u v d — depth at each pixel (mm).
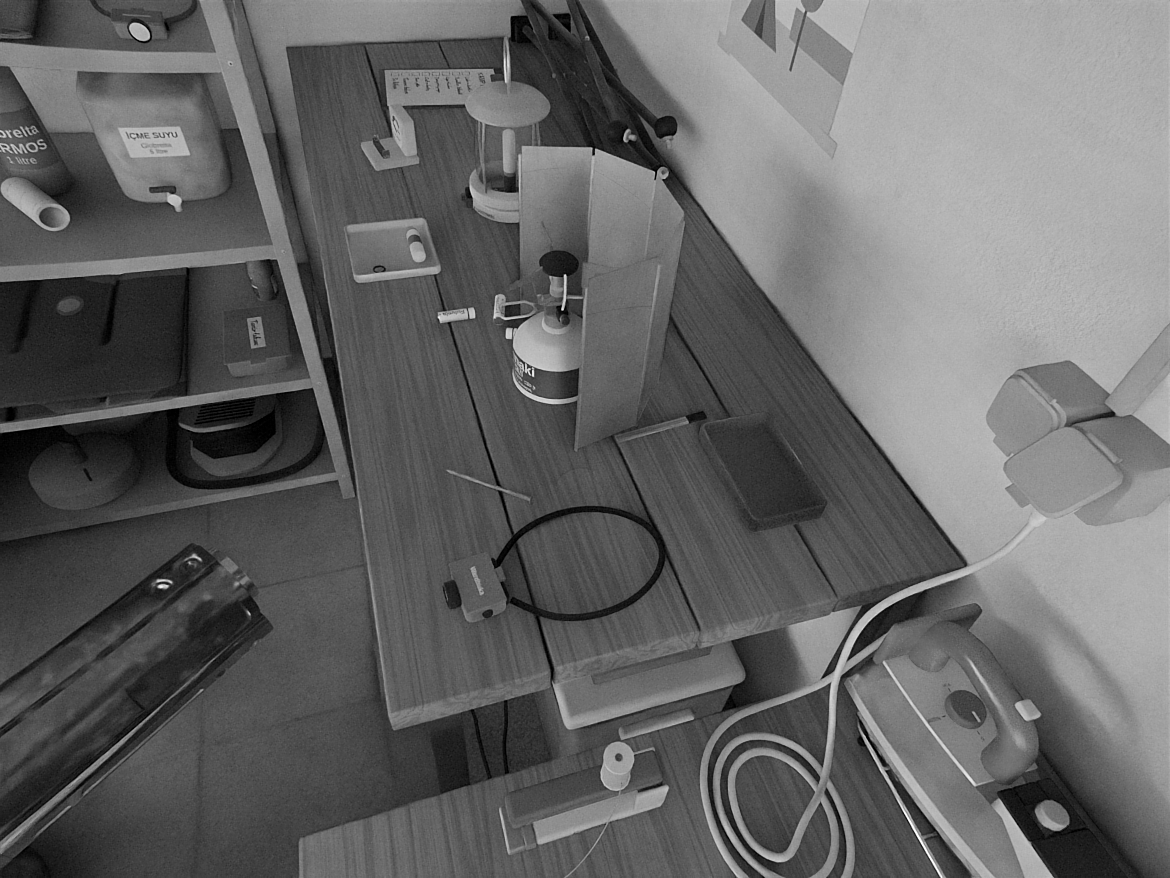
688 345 1070
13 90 1388
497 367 1017
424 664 735
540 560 819
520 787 744
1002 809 673
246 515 1918
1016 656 812
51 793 1239
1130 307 631
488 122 1131
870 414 967
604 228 985
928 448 877
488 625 765
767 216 1117
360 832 712
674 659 1206
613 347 838
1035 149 686
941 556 853
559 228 997
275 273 1911
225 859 1425
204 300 1826
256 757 1539
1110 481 601
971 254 770
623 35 1513
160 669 1285
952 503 857
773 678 1380
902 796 761
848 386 1000
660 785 713
